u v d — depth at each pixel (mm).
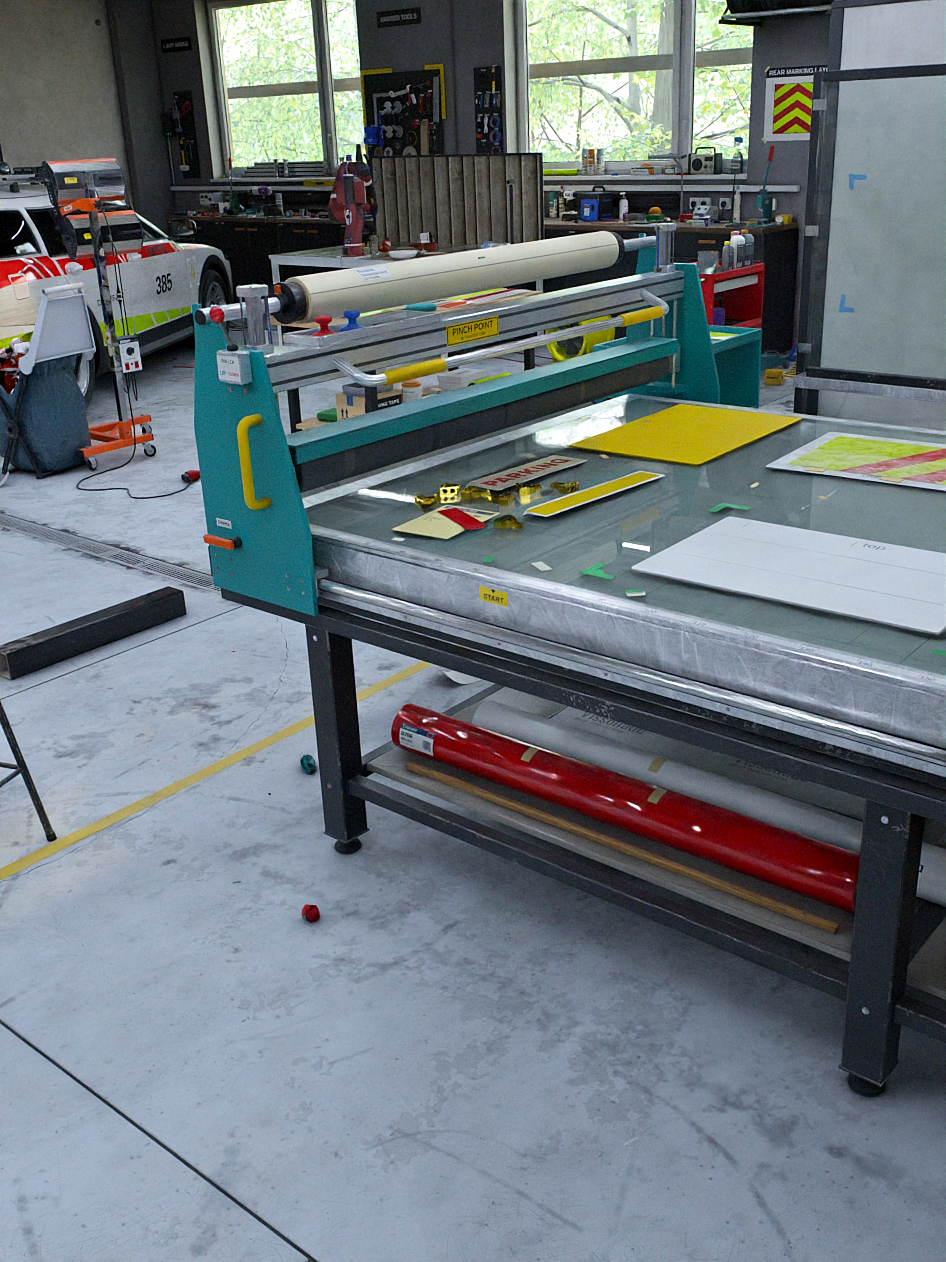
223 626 4646
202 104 13169
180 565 5328
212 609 4817
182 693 4098
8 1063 2477
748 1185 2127
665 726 2165
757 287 7904
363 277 2855
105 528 5879
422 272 2993
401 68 11258
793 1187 2119
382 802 2995
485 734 2960
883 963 2179
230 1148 2248
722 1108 2294
